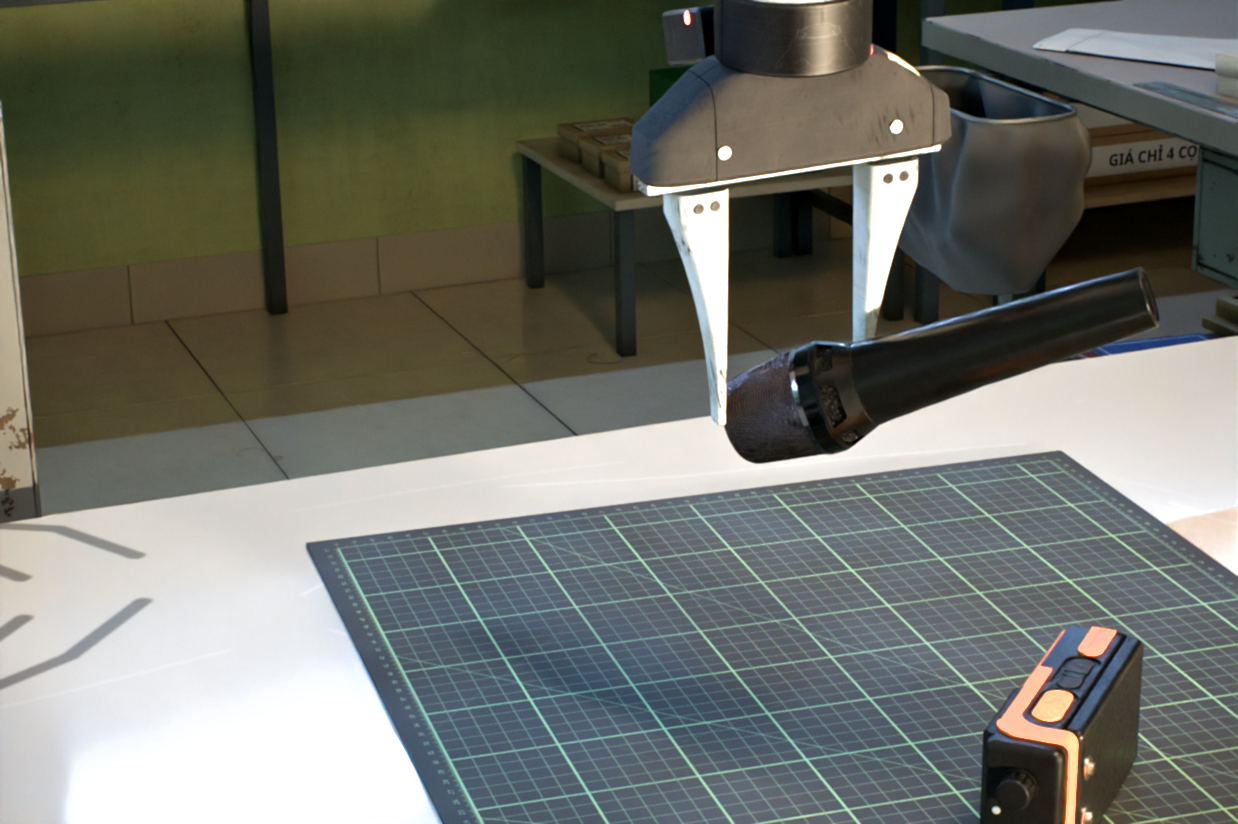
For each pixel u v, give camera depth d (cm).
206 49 486.3
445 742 114.8
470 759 113.1
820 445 107.7
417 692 120.0
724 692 119.3
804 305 499.6
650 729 115.7
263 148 490.0
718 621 127.2
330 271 507.9
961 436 153.8
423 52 502.0
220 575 135.1
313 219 504.0
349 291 510.6
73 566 136.8
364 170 504.8
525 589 131.7
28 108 477.6
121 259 492.5
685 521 140.5
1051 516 140.0
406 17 498.7
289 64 493.0
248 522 142.5
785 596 130.1
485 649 124.5
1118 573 132.1
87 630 128.5
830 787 109.9
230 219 498.0
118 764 114.0
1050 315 104.2
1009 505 141.8
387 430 432.9
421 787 111.3
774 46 100.2
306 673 122.9
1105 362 167.2
